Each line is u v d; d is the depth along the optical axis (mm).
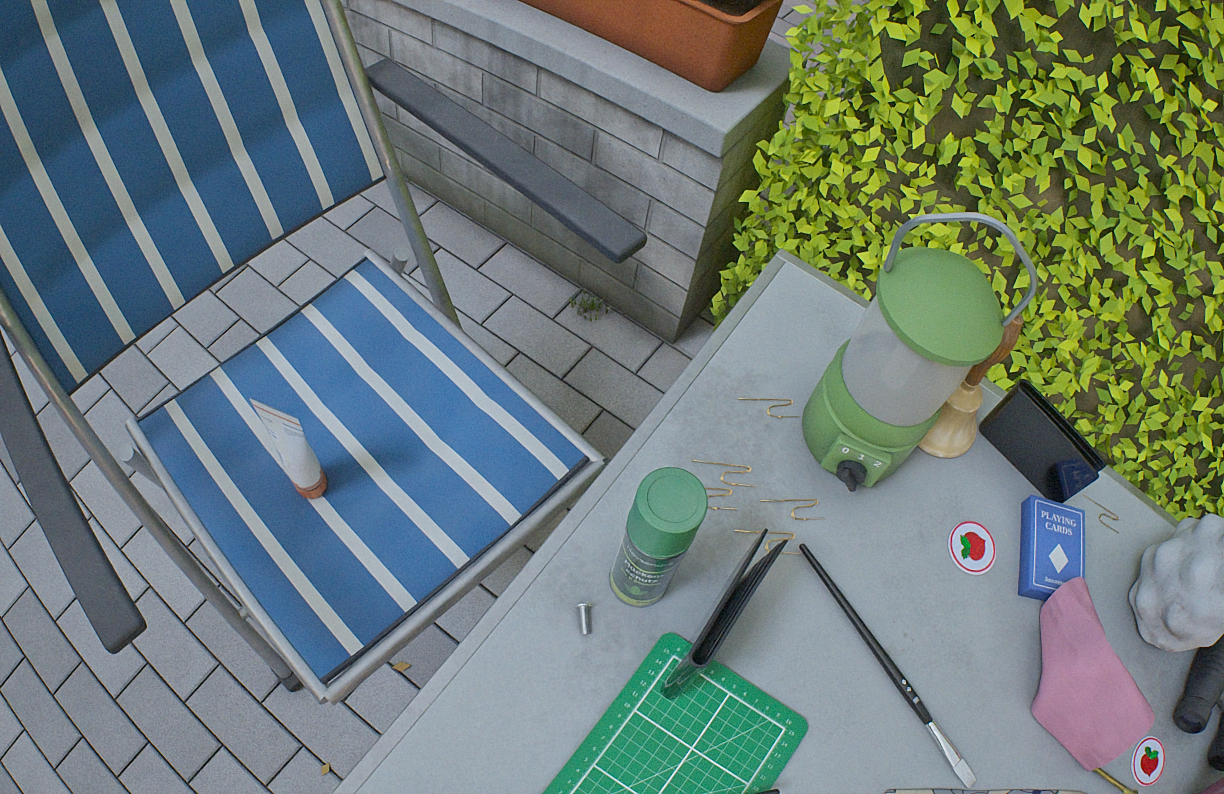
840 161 1178
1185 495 1004
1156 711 545
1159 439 1047
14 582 1185
